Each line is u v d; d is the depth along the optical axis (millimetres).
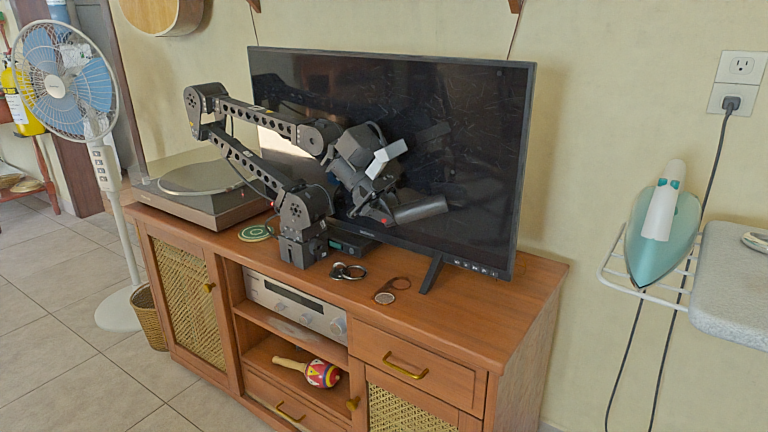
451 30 1139
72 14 3369
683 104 918
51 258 2514
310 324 1244
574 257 1156
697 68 886
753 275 693
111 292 2209
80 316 2042
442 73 885
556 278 1057
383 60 951
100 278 2323
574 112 1040
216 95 1145
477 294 1004
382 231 1115
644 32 915
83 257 2519
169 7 1512
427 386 954
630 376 1179
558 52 1017
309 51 1056
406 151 995
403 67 930
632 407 1205
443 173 960
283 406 1378
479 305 968
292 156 1208
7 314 2063
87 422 1523
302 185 1105
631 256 736
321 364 1287
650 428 1130
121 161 3742
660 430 1182
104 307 2058
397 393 1025
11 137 3211
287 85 1131
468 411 916
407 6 1185
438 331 894
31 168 3192
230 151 1193
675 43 892
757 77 835
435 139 944
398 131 989
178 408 1570
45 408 1578
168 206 1370
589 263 1139
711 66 872
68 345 1870
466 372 878
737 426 1069
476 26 1101
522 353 957
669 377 1121
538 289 1018
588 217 1102
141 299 1855
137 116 2140
